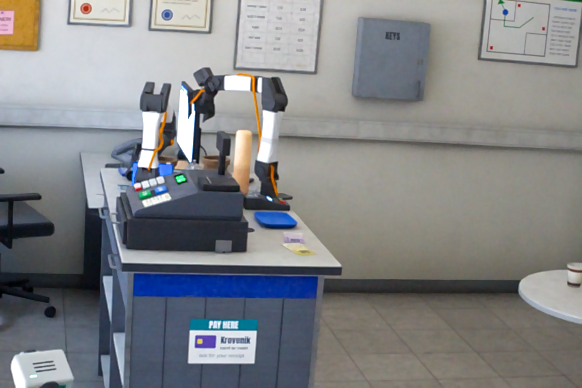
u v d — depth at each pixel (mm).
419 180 6133
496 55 6044
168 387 3410
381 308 5962
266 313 3424
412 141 6017
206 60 5707
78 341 5079
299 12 5741
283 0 5707
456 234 6264
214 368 3429
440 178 6159
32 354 1833
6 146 5577
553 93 6192
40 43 5492
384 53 5810
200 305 3369
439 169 6144
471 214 6255
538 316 6031
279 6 5710
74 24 5496
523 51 6075
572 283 4015
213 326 3394
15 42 5449
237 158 3903
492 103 6122
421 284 6279
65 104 5596
